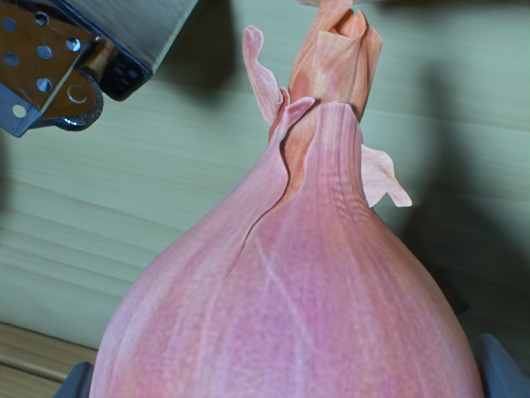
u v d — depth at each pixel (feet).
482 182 0.584
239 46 0.556
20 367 1.043
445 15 0.483
